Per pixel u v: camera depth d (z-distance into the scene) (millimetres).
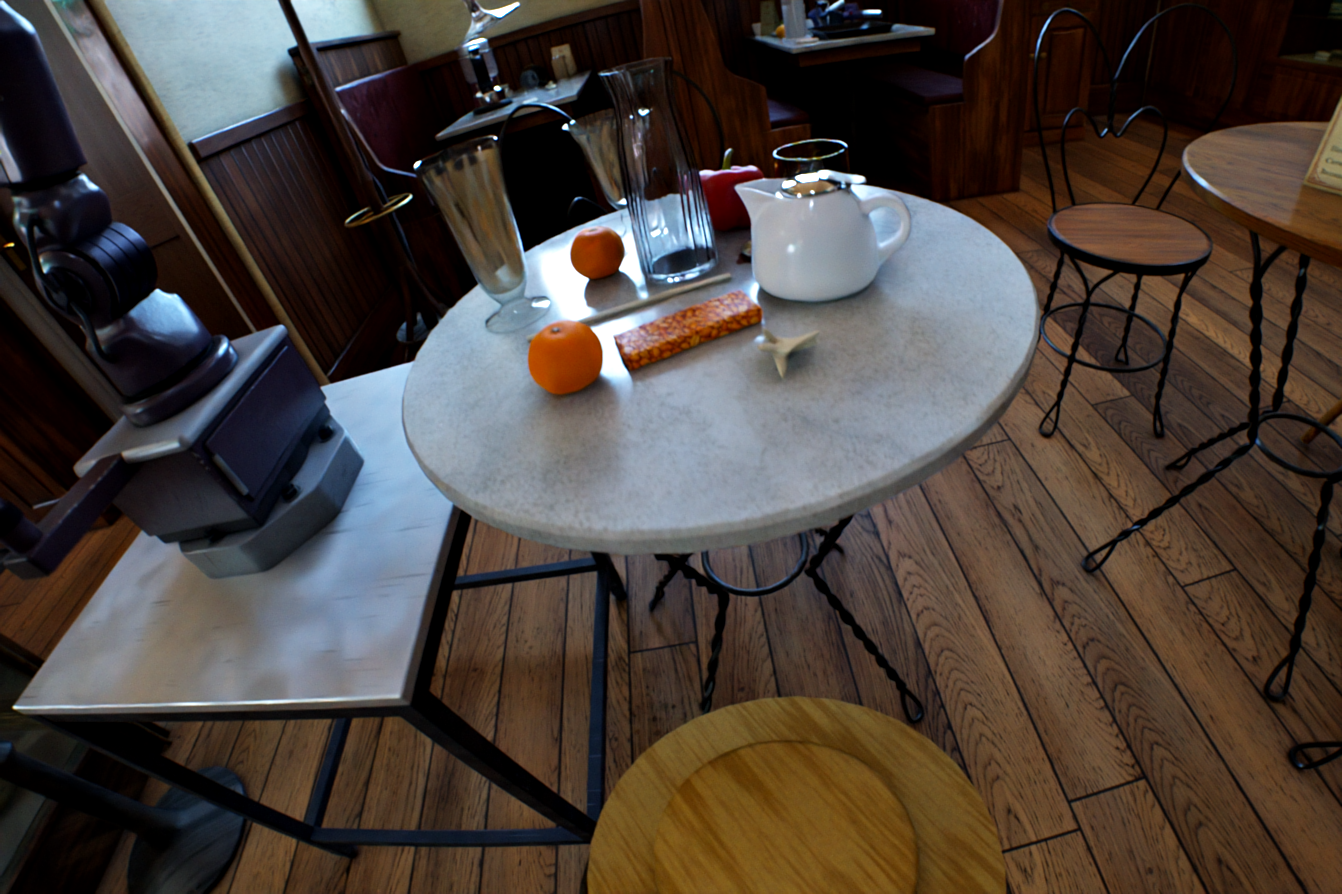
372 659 430
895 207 443
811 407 385
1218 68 2518
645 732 967
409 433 461
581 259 581
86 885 812
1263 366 1288
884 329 437
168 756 1047
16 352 1577
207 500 481
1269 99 2292
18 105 313
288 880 826
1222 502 1030
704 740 499
